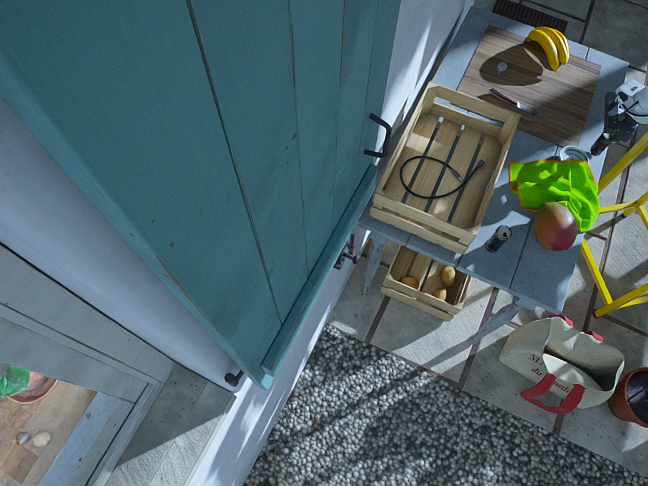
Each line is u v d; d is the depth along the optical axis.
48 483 0.786
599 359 1.728
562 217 1.277
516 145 1.496
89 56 0.190
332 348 1.968
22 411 0.960
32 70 0.168
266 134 0.399
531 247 1.347
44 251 0.313
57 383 0.985
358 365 1.939
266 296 0.632
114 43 0.200
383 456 1.794
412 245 1.350
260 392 1.243
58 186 0.283
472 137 1.492
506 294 2.066
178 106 0.264
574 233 1.275
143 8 0.206
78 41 0.181
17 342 0.532
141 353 0.816
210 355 0.709
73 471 0.796
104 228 0.343
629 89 1.248
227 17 0.270
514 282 1.303
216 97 0.301
